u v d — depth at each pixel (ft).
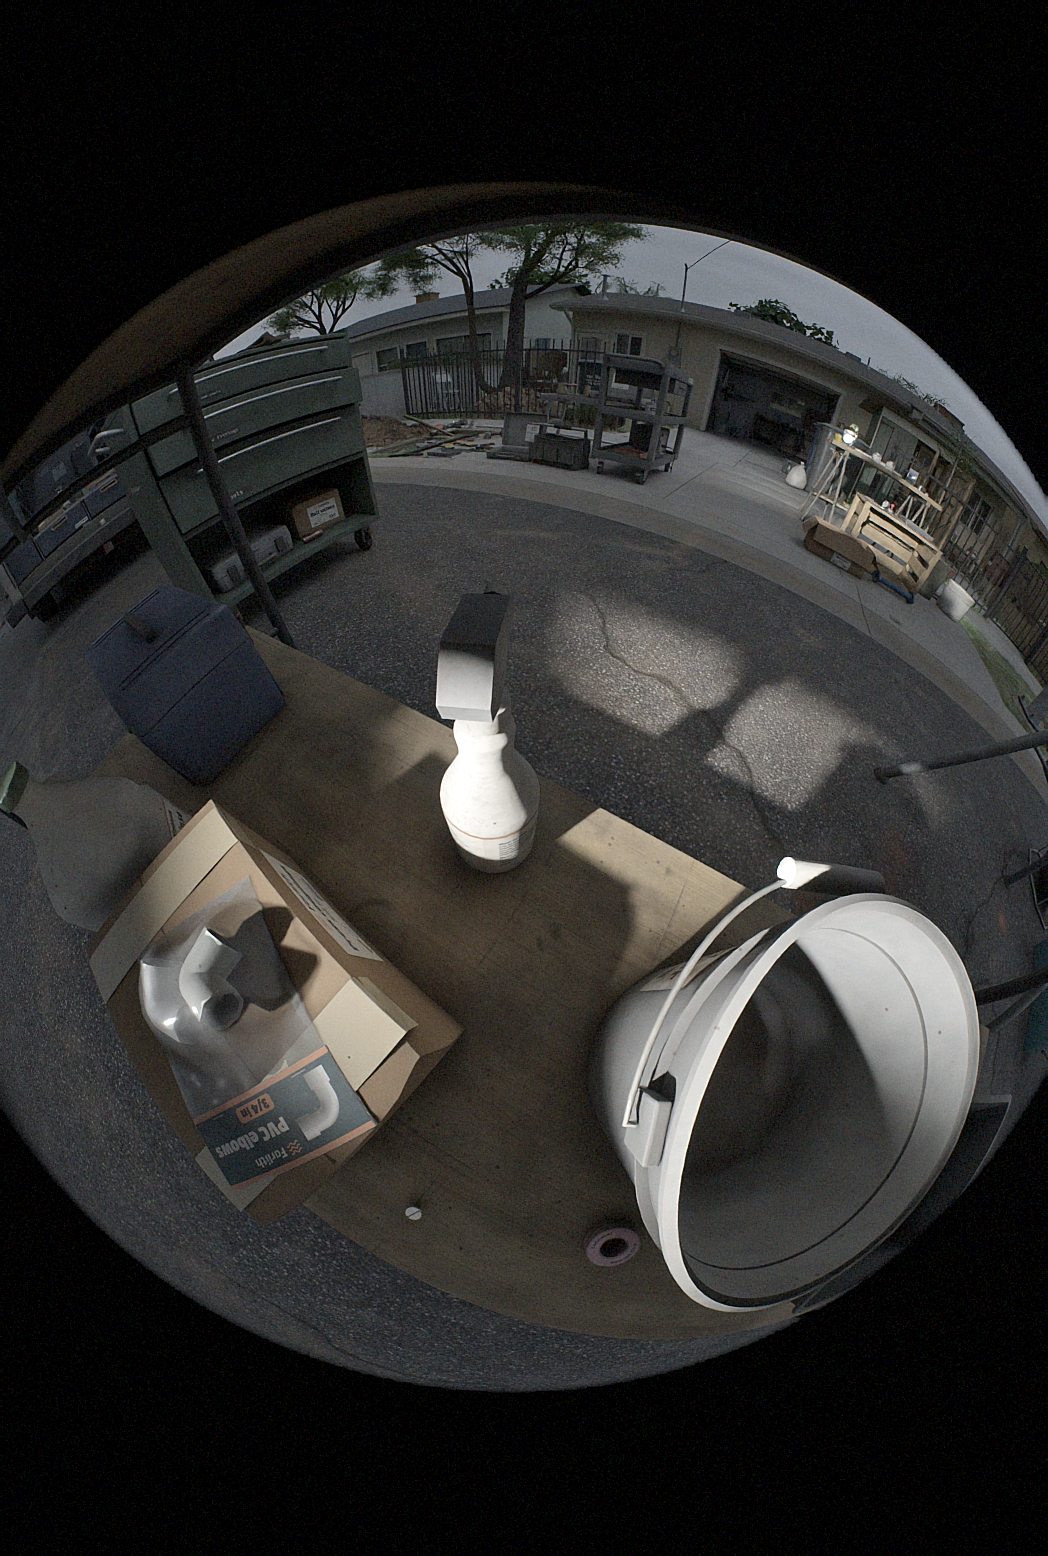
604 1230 0.610
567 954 1.123
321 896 1.112
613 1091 0.636
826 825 2.318
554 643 3.253
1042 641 4.478
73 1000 1.398
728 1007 0.391
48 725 2.914
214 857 0.755
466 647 0.514
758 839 2.268
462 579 3.874
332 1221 0.611
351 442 2.993
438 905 1.201
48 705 3.155
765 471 10.889
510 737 0.763
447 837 1.329
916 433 6.503
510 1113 0.864
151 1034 0.518
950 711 3.222
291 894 0.807
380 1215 0.650
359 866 1.263
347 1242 0.975
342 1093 0.521
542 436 6.747
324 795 1.411
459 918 1.180
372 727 1.593
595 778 2.506
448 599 3.643
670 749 2.648
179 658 1.055
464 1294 0.485
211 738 1.340
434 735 1.570
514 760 0.872
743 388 21.958
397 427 9.826
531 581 3.855
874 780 2.546
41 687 3.464
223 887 0.725
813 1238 0.227
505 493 5.720
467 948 1.130
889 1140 0.328
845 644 3.668
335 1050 0.566
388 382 12.819
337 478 3.716
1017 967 1.359
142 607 1.255
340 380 2.244
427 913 1.185
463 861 1.284
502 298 16.460
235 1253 0.706
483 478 6.386
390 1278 0.856
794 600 4.122
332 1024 0.592
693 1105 0.326
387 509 5.375
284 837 1.310
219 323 0.461
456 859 1.287
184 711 1.161
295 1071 0.533
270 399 1.884
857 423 11.126
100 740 2.714
